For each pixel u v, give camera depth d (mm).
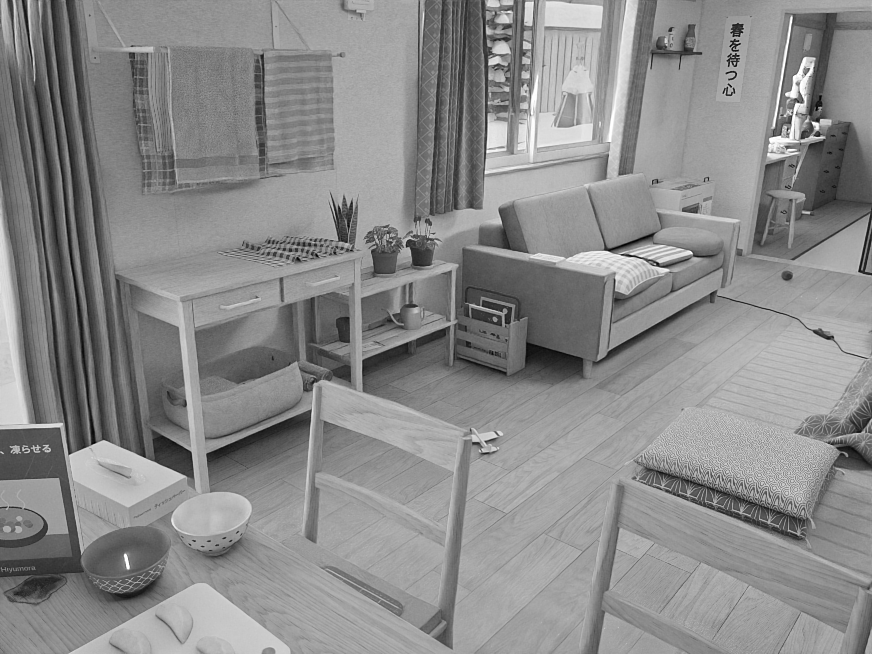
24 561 1095
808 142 7110
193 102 2289
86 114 2298
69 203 2314
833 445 2892
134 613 1032
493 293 3674
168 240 2738
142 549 1117
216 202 2858
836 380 3669
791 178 6900
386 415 1512
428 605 1446
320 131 2712
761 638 2003
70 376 2515
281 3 2879
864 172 8558
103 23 2387
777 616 2085
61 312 2416
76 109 2250
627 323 3744
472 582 2200
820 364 3864
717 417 2927
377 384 3541
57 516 1077
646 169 5713
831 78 8539
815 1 5318
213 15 2673
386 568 2255
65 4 2155
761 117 5735
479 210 4175
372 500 1560
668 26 5451
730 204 6045
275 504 2570
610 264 3643
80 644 976
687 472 2595
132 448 2710
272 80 2493
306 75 2595
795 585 1068
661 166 5911
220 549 1131
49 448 1041
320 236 3306
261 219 3039
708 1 5774
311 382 3061
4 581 1091
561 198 4066
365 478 2740
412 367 3745
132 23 2458
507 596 2145
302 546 1615
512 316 3719
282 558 1152
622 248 4546
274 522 2469
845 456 2948
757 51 5640
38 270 2278
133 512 1198
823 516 2549
